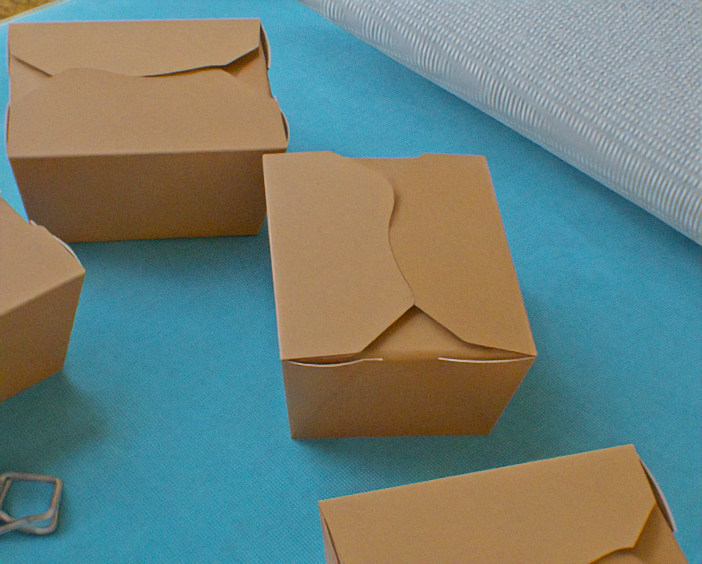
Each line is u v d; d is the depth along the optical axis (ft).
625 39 2.353
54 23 2.391
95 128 2.194
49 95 2.226
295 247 2.053
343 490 2.016
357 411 2.027
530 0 2.433
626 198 2.405
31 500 1.955
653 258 2.427
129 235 2.324
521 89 2.410
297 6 2.861
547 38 2.394
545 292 2.343
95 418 2.068
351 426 2.059
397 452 2.074
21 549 1.897
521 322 1.988
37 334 2.009
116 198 2.247
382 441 2.086
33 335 2.004
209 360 2.169
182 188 2.251
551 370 2.218
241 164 2.226
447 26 2.476
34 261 1.983
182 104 2.252
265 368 2.167
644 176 2.310
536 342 2.259
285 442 2.068
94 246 2.323
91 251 2.315
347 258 2.037
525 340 1.964
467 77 2.472
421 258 2.043
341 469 2.042
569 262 2.400
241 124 2.237
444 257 2.055
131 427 2.062
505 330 1.970
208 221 2.325
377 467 2.051
